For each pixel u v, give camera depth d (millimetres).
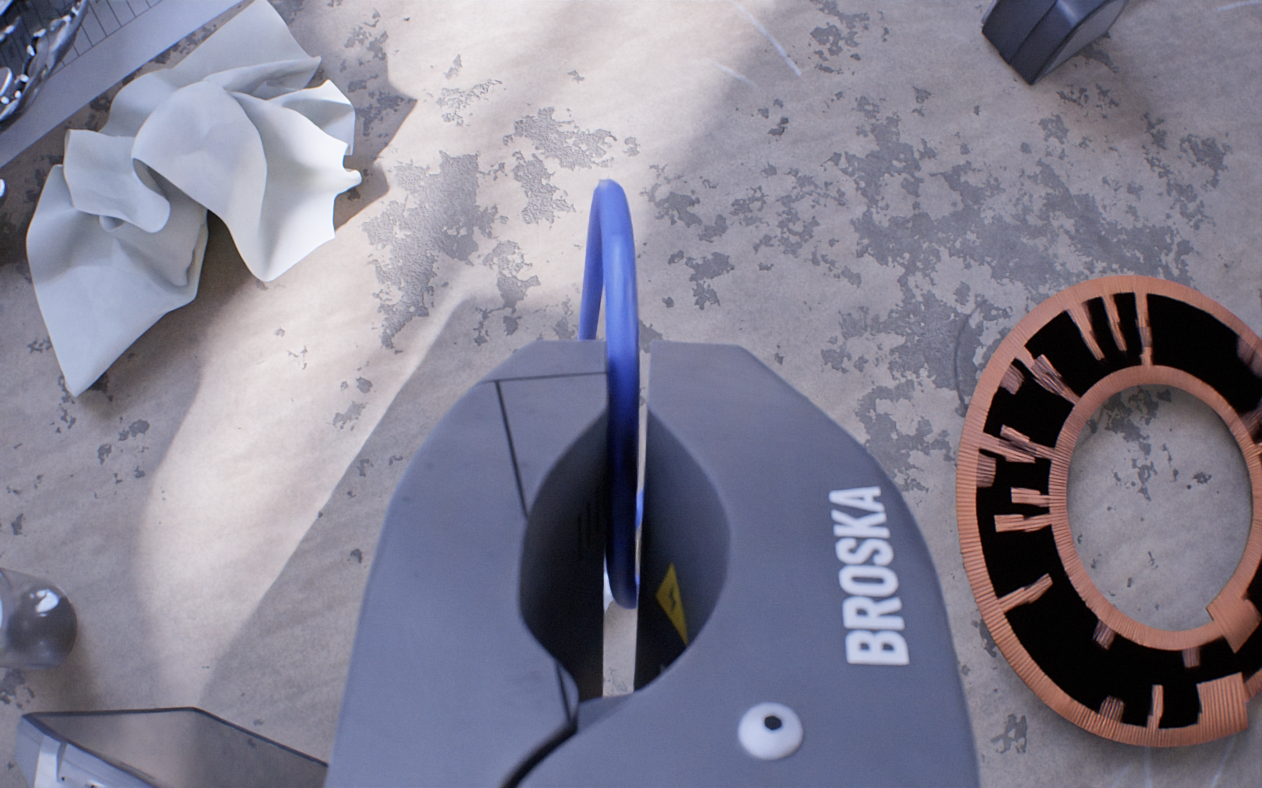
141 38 436
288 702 374
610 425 174
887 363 428
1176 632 394
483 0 454
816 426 144
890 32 469
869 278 436
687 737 99
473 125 438
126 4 440
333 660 380
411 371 410
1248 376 426
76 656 369
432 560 116
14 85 403
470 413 143
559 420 142
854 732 99
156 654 373
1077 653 388
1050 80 472
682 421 143
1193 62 487
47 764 219
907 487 416
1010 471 404
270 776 298
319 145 394
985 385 412
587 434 141
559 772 95
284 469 396
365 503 395
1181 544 420
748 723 99
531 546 126
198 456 393
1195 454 431
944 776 95
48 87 426
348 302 414
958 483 401
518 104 442
